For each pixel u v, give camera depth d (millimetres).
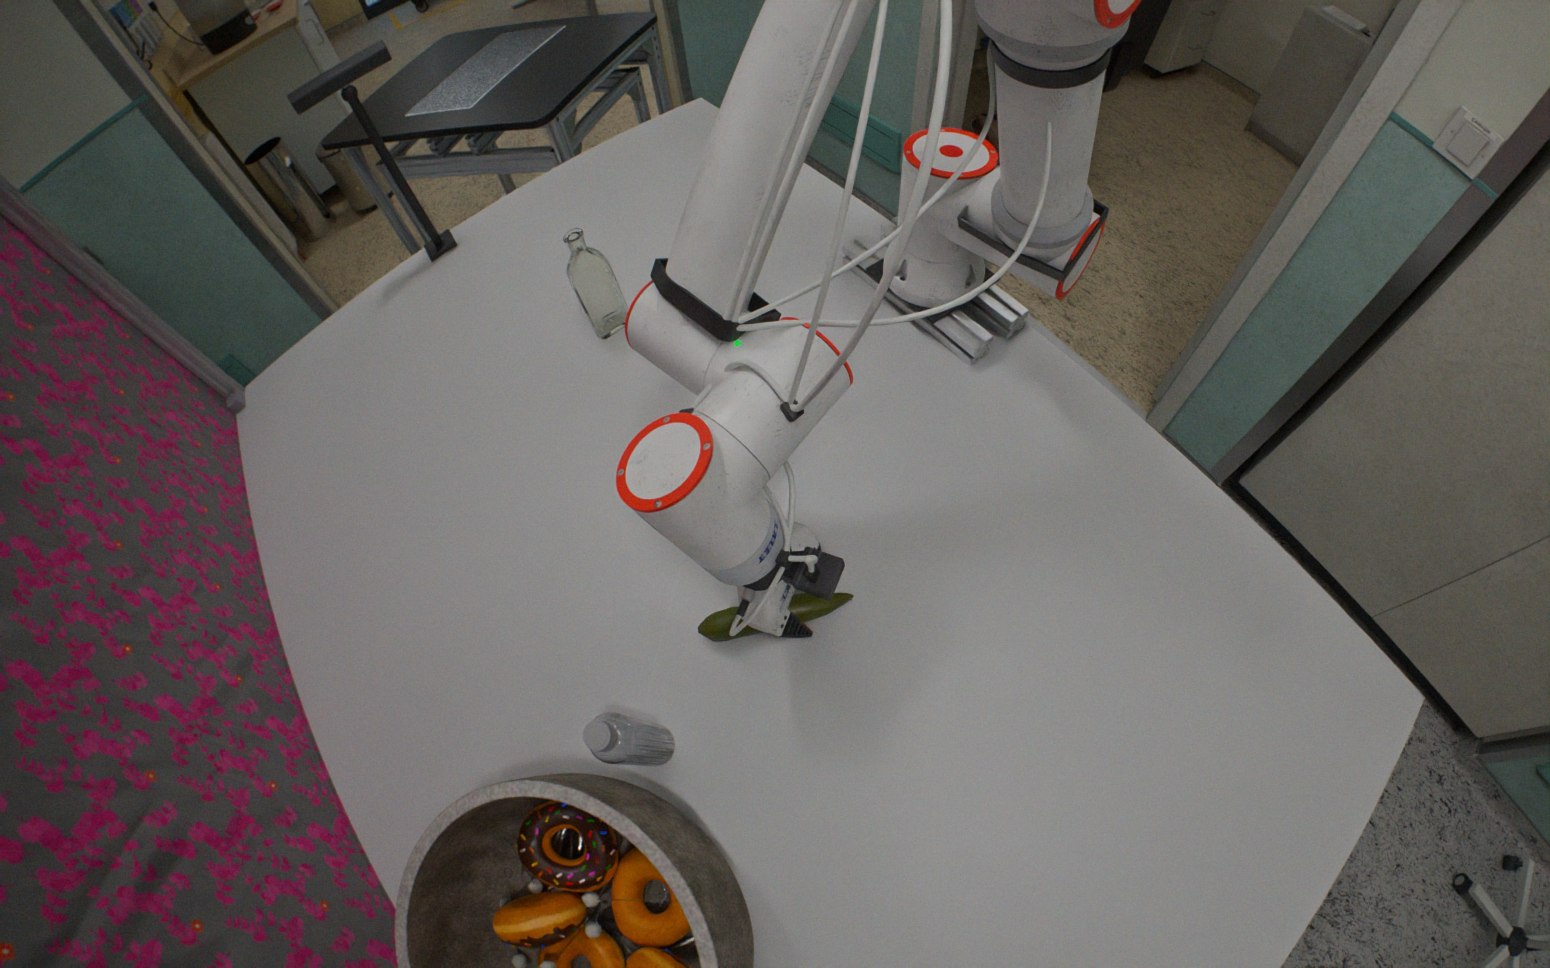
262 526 590
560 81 1008
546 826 444
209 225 802
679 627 638
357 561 601
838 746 605
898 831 573
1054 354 867
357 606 576
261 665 469
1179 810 606
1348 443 1190
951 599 691
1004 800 598
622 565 659
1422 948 1104
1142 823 597
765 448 418
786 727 607
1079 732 638
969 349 809
